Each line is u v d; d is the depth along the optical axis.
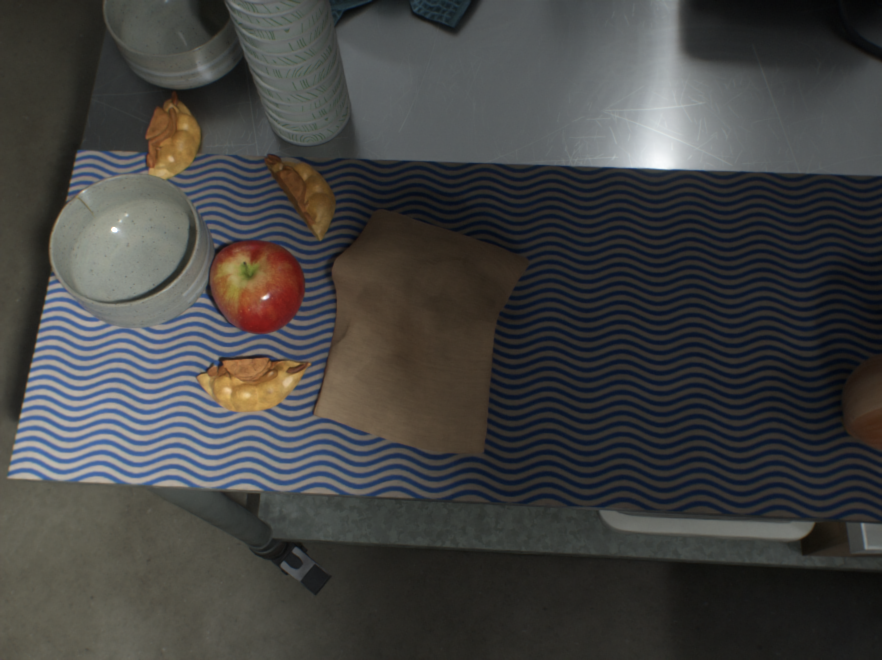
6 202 1.879
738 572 1.588
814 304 0.774
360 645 1.566
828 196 0.808
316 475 0.738
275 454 0.745
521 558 1.607
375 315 0.757
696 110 0.843
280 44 0.708
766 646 1.546
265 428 0.752
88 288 0.771
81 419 0.760
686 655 1.545
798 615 1.561
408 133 0.844
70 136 1.927
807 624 1.556
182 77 0.814
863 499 0.718
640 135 0.836
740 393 0.750
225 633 1.580
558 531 1.389
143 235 0.799
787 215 0.803
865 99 0.842
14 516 1.659
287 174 0.794
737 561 1.366
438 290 0.728
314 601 1.593
